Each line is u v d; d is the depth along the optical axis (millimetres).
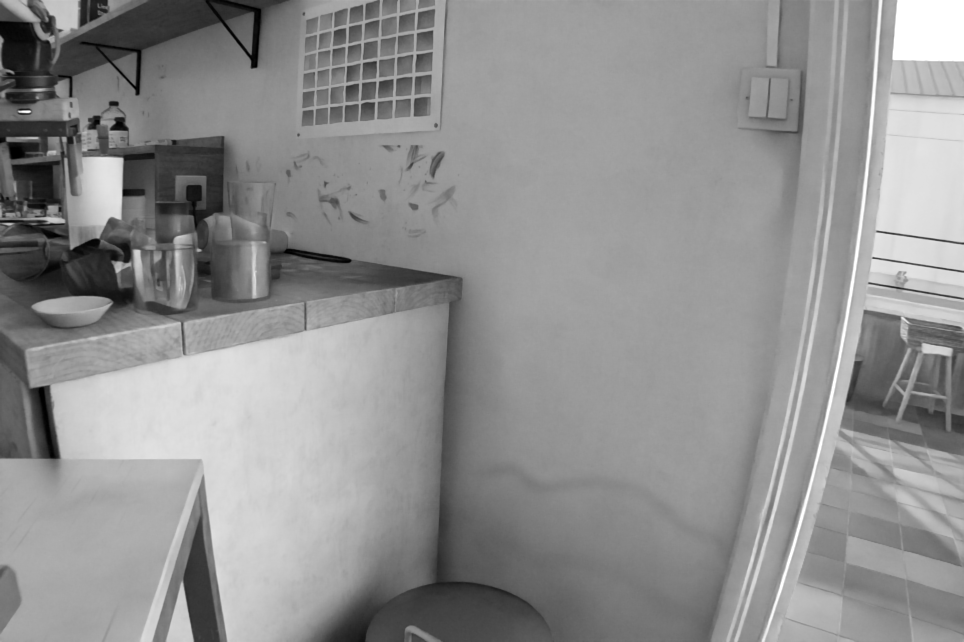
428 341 1020
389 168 1134
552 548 1043
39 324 555
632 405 917
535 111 938
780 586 795
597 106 877
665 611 928
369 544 977
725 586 836
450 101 1030
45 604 320
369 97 1133
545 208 955
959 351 2738
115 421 578
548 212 953
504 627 838
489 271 1036
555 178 937
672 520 902
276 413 768
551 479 1024
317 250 1288
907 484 2189
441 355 1058
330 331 827
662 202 843
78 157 696
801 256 716
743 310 798
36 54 617
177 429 645
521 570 1092
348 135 1180
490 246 1027
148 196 1743
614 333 918
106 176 763
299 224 1312
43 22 612
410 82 1070
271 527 788
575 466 992
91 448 557
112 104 1562
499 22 949
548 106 924
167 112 1615
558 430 1002
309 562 861
